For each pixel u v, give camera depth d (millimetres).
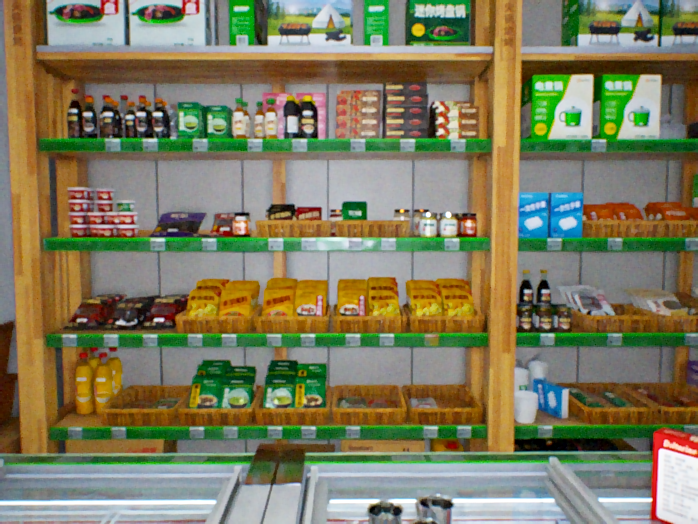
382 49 2331
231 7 2335
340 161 2816
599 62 2379
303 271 2851
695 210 2582
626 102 2368
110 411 2433
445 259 2853
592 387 2831
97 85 2780
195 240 2378
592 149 2365
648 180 2835
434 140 2358
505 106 2321
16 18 2280
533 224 2454
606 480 1355
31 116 2307
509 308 2378
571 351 2891
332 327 2564
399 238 2385
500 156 2335
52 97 2525
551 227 2457
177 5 2323
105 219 2548
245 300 2543
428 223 2403
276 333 2427
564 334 2419
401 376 2892
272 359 2880
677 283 2856
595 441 2609
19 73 2295
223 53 2330
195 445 2907
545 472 1367
